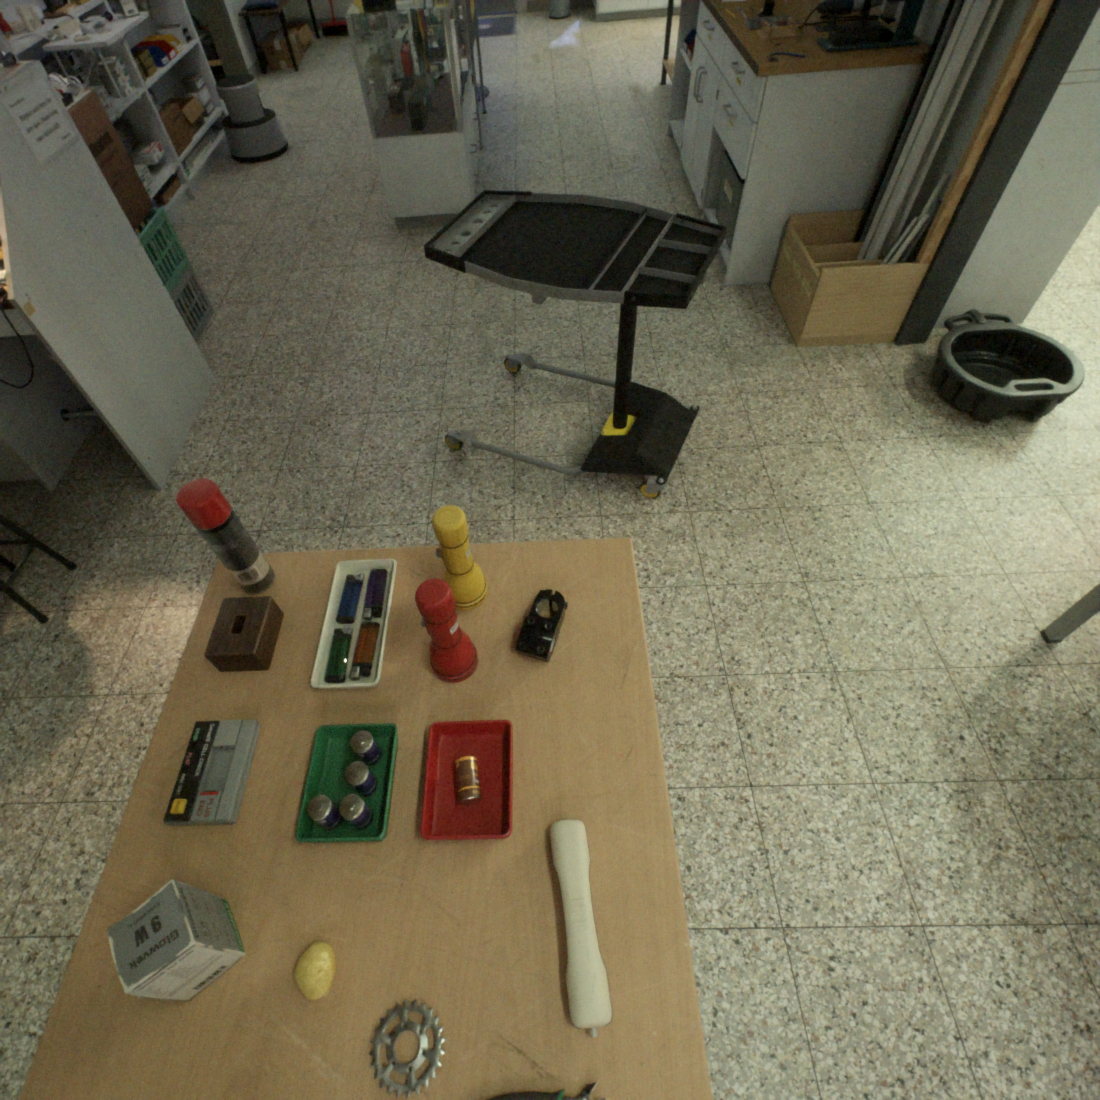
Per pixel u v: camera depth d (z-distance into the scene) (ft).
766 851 4.761
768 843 4.794
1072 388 6.935
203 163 13.245
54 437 7.810
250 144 13.604
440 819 2.315
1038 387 7.064
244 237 11.667
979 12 6.187
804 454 7.296
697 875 4.692
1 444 7.127
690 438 7.585
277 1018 1.985
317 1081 1.883
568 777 2.388
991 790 4.923
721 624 5.988
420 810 2.349
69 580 6.852
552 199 6.481
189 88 13.391
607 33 18.183
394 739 2.424
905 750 5.154
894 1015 4.115
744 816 4.924
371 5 9.089
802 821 4.874
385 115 10.896
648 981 1.981
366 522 7.090
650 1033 1.902
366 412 8.291
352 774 2.275
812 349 8.495
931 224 7.374
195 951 1.827
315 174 13.260
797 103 7.697
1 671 6.192
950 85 6.670
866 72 7.448
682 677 5.680
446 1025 1.946
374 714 2.597
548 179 12.354
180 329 8.184
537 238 6.046
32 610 6.377
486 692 2.625
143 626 6.412
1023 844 4.677
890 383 7.963
